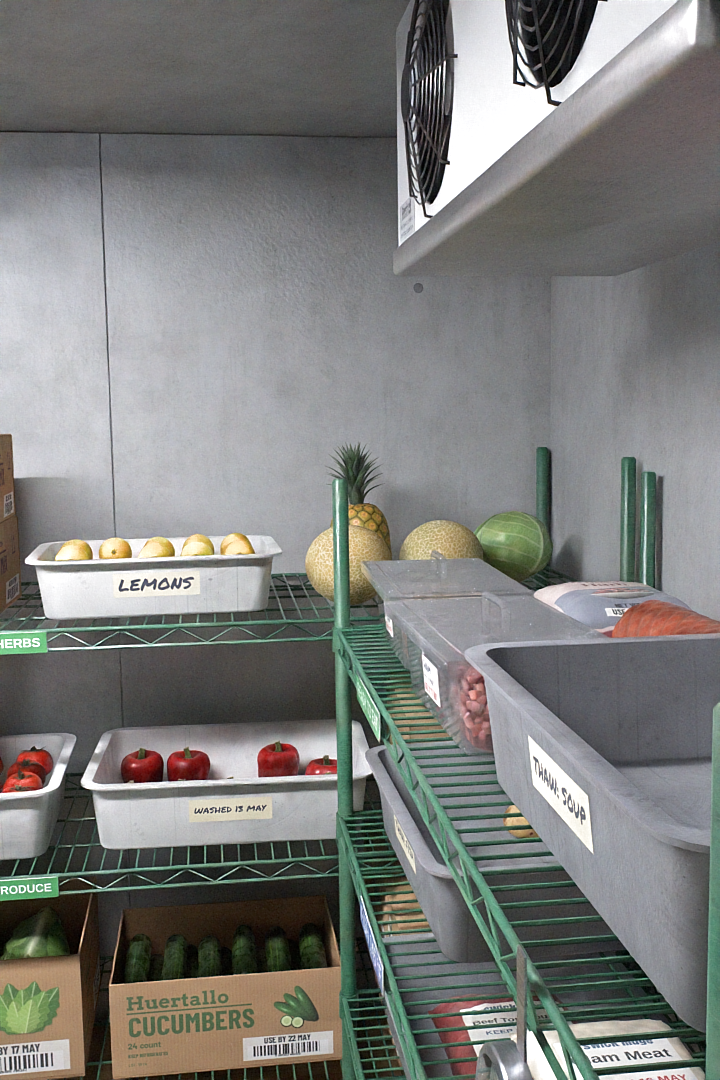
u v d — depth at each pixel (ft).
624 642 3.425
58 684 7.622
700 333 5.400
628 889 2.219
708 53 1.960
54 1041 6.363
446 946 4.286
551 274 5.235
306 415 7.636
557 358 7.644
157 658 7.688
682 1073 3.336
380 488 7.756
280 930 7.153
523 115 3.092
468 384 7.755
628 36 2.314
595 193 3.239
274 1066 7.157
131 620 7.637
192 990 6.373
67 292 7.351
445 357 7.714
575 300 7.232
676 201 3.387
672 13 2.030
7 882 5.935
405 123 4.408
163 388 7.496
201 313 7.474
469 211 3.648
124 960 7.178
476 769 5.743
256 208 7.445
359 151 7.489
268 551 6.413
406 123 4.412
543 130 2.825
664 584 5.925
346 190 7.507
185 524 7.613
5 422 7.390
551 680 3.396
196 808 6.265
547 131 2.792
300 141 7.434
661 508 5.935
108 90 6.321
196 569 6.114
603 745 3.419
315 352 7.598
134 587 6.080
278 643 7.784
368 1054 7.274
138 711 7.712
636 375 6.230
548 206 3.439
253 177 7.421
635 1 2.271
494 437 7.819
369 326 7.625
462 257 4.589
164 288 7.426
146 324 7.437
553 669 3.396
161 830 6.275
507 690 2.858
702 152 2.728
